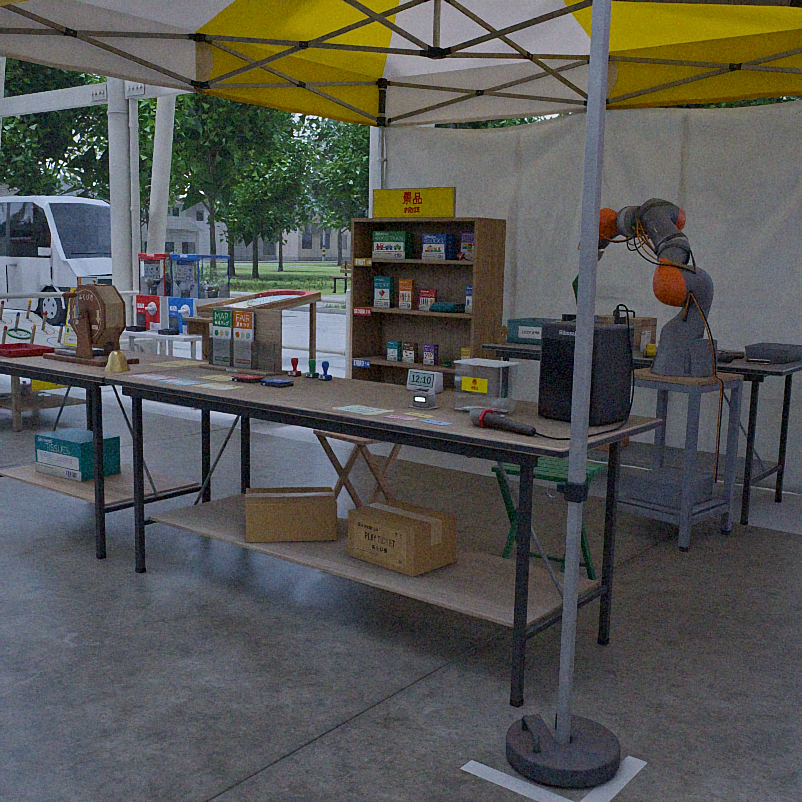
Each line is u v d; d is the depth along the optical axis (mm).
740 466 4405
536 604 2593
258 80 5201
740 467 4384
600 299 5267
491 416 2455
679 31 4726
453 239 5497
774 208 4676
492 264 5364
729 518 3981
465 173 5719
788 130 4564
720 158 4787
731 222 4794
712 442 4970
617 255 5182
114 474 3970
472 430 2441
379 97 5991
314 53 5407
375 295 5819
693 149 4873
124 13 4481
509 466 3258
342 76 5725
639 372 3902
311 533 3111
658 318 5085
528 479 2328
